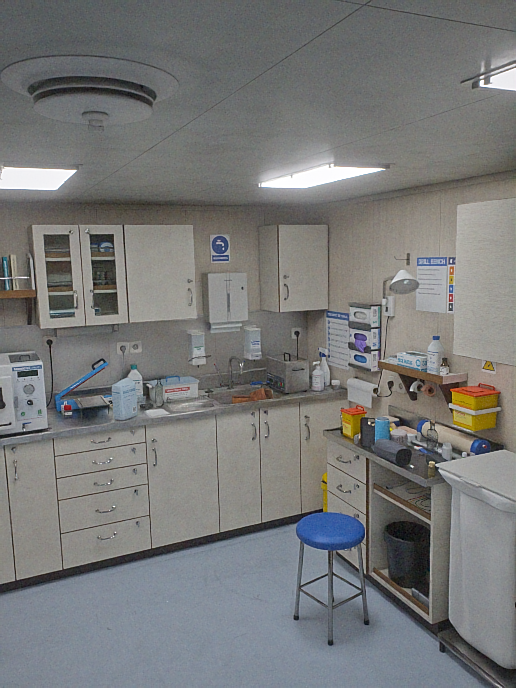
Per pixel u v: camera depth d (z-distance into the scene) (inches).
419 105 58.14
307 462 158.73
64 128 64.30
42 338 147.85
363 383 150.27
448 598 112.60
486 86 49.77
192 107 56.54
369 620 118.43
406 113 61.30
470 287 99.56
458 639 108.40
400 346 140.56
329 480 139.59
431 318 130.02
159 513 142.66
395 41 40.42
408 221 134.16
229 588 130.92
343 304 161.15
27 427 127.52
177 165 91.52
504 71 47.31
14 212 142.06
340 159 89.74
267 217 169.97
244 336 171.26
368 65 45.36
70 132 66.35
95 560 137.47
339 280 161.92
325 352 167.02
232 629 116.63
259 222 169.13
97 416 141.74
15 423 125.07
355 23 37.08
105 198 138.13
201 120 61.96
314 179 107.47
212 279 160.00
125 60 42.61
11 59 42.19
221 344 168.90
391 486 125.14
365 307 145.92
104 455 135.15
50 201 142.29
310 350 179.77
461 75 48.68
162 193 130.30
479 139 76.88
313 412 157.49
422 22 37.26
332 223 162.65
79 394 153.08
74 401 147.27
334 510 138.71
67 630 117.83
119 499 138.00
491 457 108.07
